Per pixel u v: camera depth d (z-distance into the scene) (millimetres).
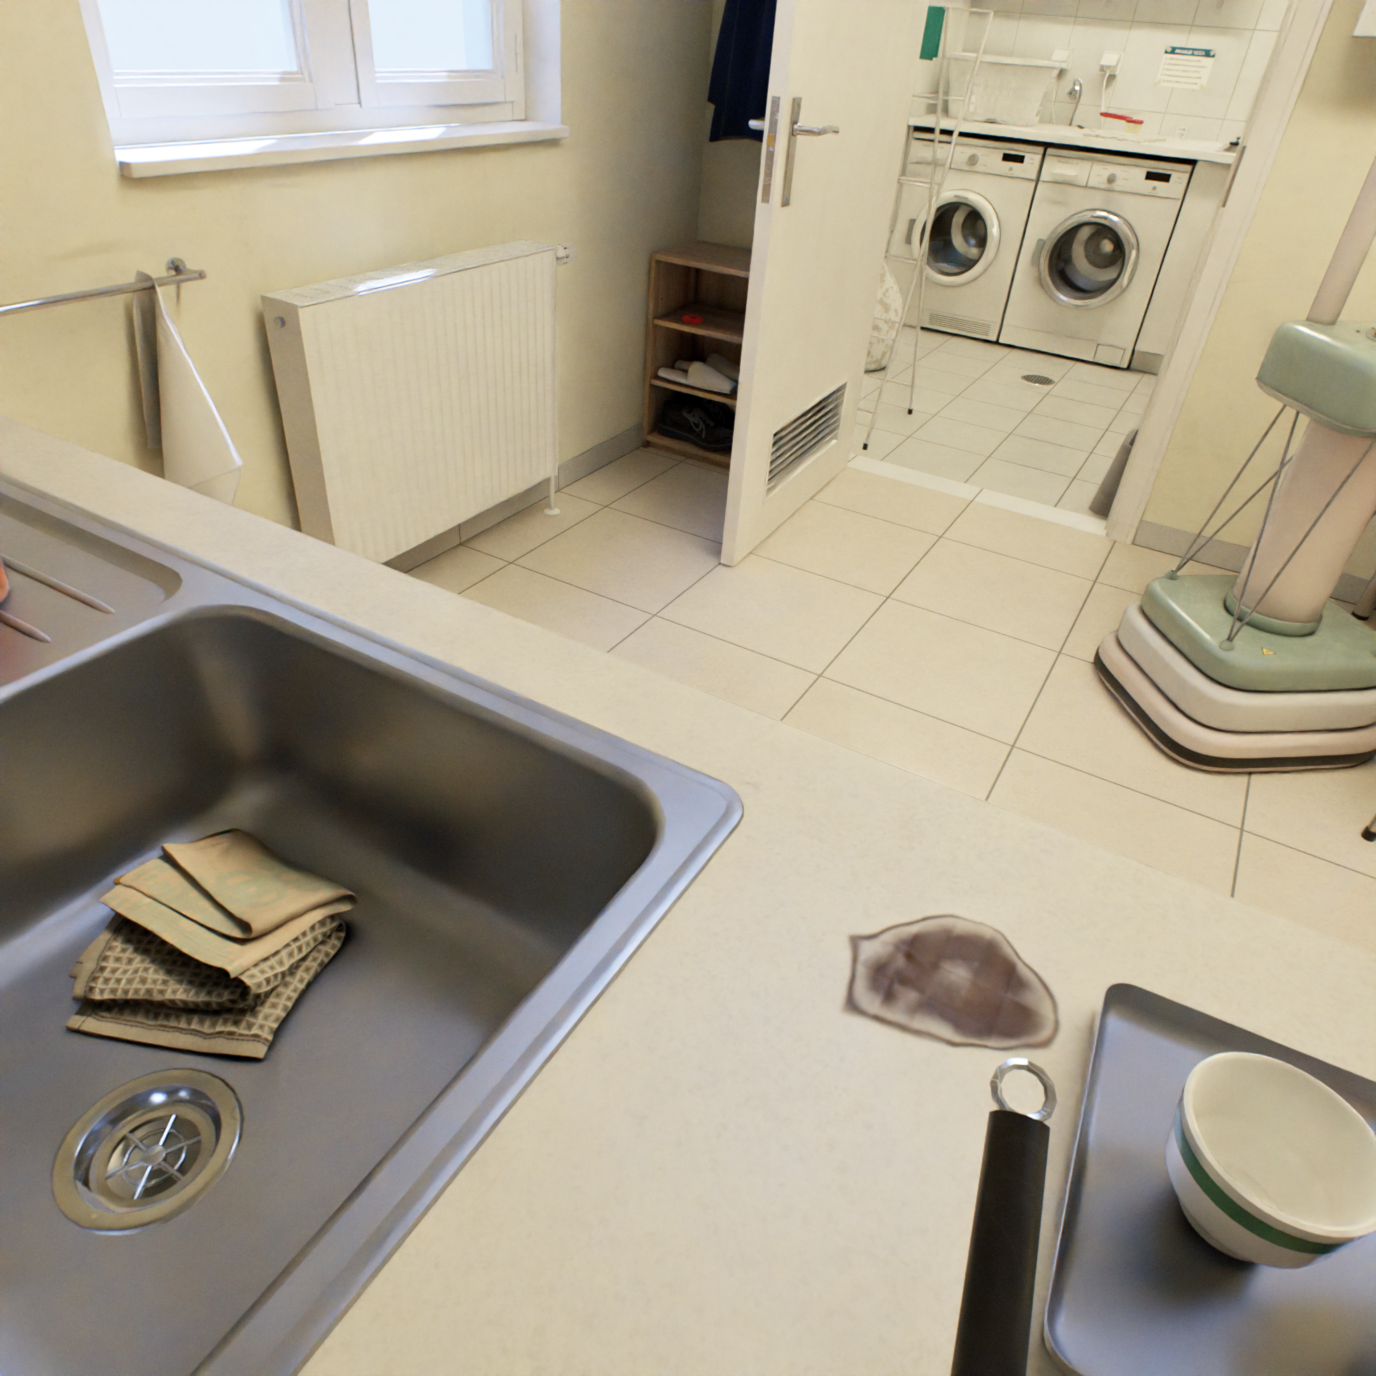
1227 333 2555
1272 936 452
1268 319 2495
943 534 2894
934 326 4787
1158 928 451
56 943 588
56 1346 420
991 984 418
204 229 1723
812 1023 396
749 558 2681
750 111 2794
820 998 406
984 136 4444
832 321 2680
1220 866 1794
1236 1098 345
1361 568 2654
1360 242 1758
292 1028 557
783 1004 402
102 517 707
